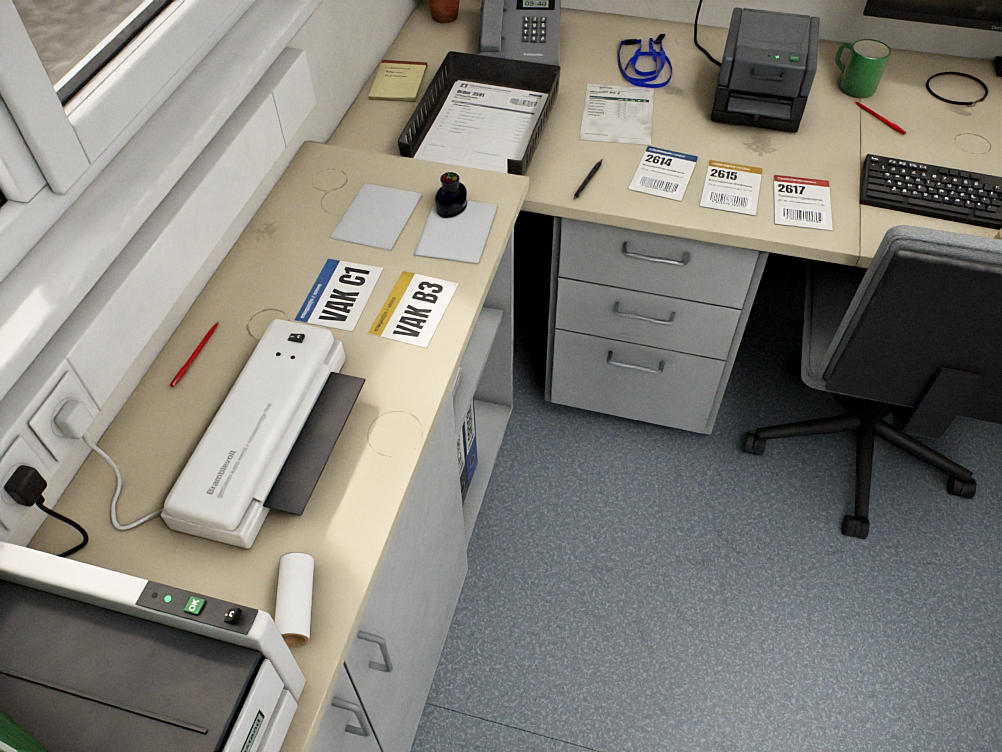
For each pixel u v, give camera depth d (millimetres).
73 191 1099
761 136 1747
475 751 1693
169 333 1336
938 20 1694
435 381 1271
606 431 2182
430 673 1668
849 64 1797
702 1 1994
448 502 1507
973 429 2172
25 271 1026
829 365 1633
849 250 1527
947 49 1930
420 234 1479
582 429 2187
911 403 1613
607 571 1935
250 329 1342
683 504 2044
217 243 1422
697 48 1965
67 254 1044
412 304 1371
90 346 1079
